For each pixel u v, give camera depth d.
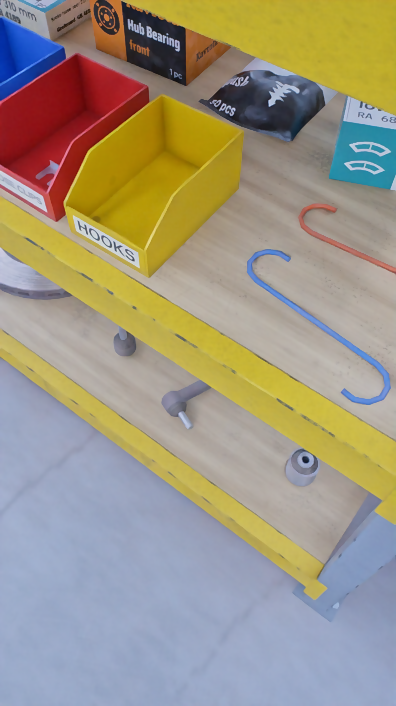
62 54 0.657
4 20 0.686
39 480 0.997
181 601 0.894
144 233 0.596
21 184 0.597
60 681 0.836
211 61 0.760
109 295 0.566
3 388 1.094
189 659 0.851
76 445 1.032
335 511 0.849
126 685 0.833
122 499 0.980
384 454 0.471
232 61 0.769
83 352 0.996
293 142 0.680
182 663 0.849
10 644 0.861
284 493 0.863
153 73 0.753
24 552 0.933
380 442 0.477
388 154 0.600
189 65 0.720
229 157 0.577
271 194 0.633
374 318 0.544
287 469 0.855
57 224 0.608
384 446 0.475
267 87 0.689
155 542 0.942
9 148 0.638
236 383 0.525
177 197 0.531
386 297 0.557
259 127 0.688
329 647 0.860
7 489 0.988
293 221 0.611
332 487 0.868
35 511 0.968
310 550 0.819
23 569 0.919
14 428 1.050
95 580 0.910
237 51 0.781
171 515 0.965
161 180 0.639
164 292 0.560
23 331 1.019
